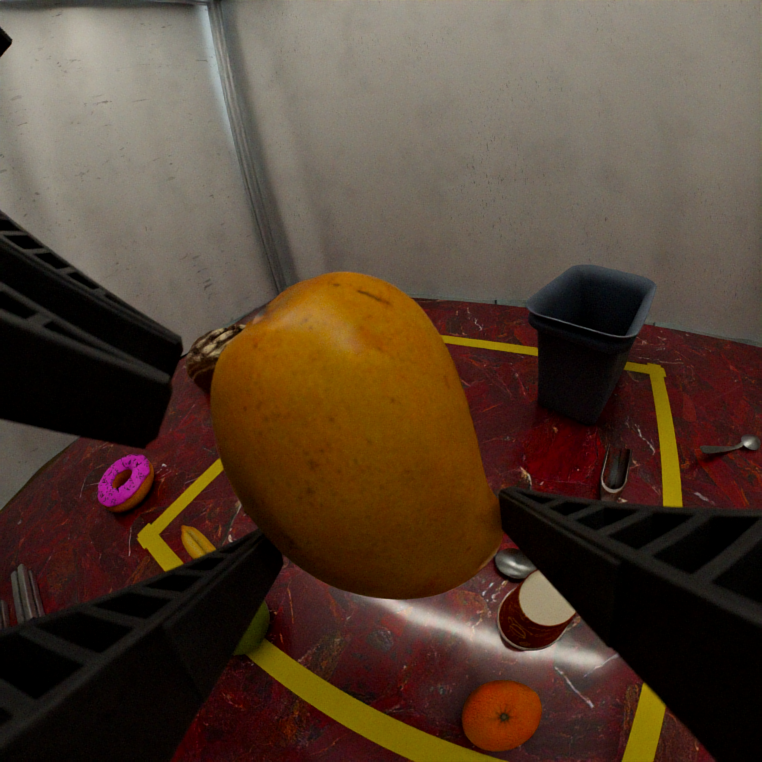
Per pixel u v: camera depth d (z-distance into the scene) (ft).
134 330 0.207
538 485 1.000
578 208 1.595
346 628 0.721
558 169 1.528
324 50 1.666
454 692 0.526
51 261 0.183
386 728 0.468
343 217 2.493
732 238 1.080
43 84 0.893
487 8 1.100
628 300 1.252
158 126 1.799
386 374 0.211
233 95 2.105
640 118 1.070
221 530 1.049
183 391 1.970
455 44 1.329
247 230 2.767
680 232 1.304
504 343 1.768
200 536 0.967
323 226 2.663
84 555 0.923
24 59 0.684
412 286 2.562
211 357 1.683
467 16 1.184
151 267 2.092
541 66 1.193
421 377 0.226
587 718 0.370
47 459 1.523
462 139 1.705
